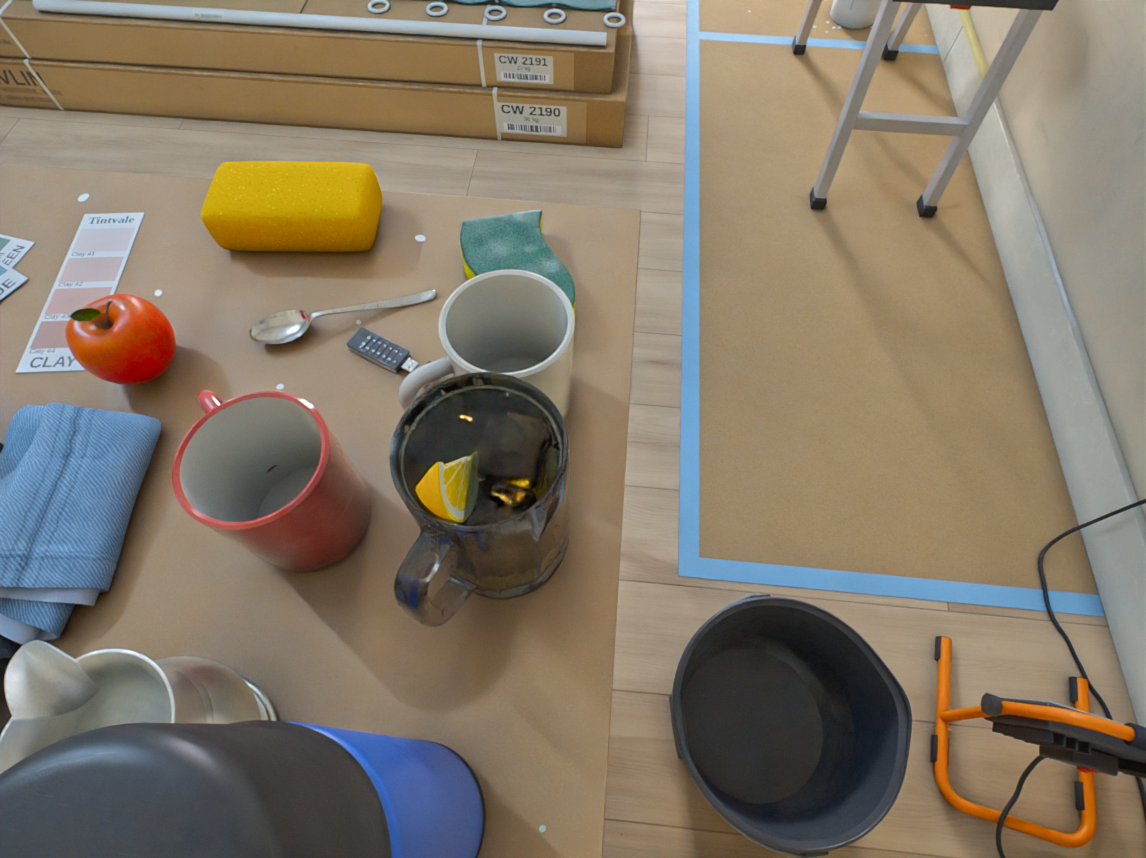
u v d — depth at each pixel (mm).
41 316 485
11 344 473
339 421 444
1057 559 1176
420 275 507
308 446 397
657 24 1974
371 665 368
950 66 1836
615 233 529
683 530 1198
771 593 1145
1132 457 1121
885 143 1717
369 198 497
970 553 1180
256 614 381
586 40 1486
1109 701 1062
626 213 540
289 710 357
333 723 354
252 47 1564
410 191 1623
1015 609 1133
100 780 110
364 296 496
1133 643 1066
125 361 419
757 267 1507
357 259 514
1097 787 1003
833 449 1281
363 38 1519
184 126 1738
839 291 1474
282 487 414
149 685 332
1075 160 1324
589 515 412
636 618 1123
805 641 978
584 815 334
